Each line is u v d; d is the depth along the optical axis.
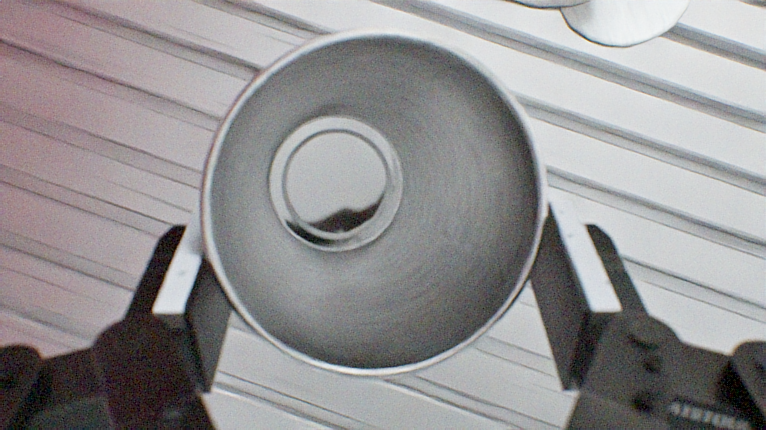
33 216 0.347
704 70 0.348
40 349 0.342
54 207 0.347
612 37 0.347
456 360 0.340
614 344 0.103
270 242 0.173
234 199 0.143
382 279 0.176
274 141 0.182
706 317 0.340
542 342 0.340
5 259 0.345
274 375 0.340
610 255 0.130
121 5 0.353
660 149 0.357
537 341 0.340
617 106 0.347
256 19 0.364
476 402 0.350
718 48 0.360
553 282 0.129
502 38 0.362
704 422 0.103
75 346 0.342
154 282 0.122
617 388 0.096
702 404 0.101
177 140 0.348
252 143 0.150
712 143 0.345
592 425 0.085
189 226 0.130
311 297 0.159
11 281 0.345
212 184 0.119
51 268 0.345
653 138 0.346
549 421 0.337
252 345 0.341
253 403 0.340
